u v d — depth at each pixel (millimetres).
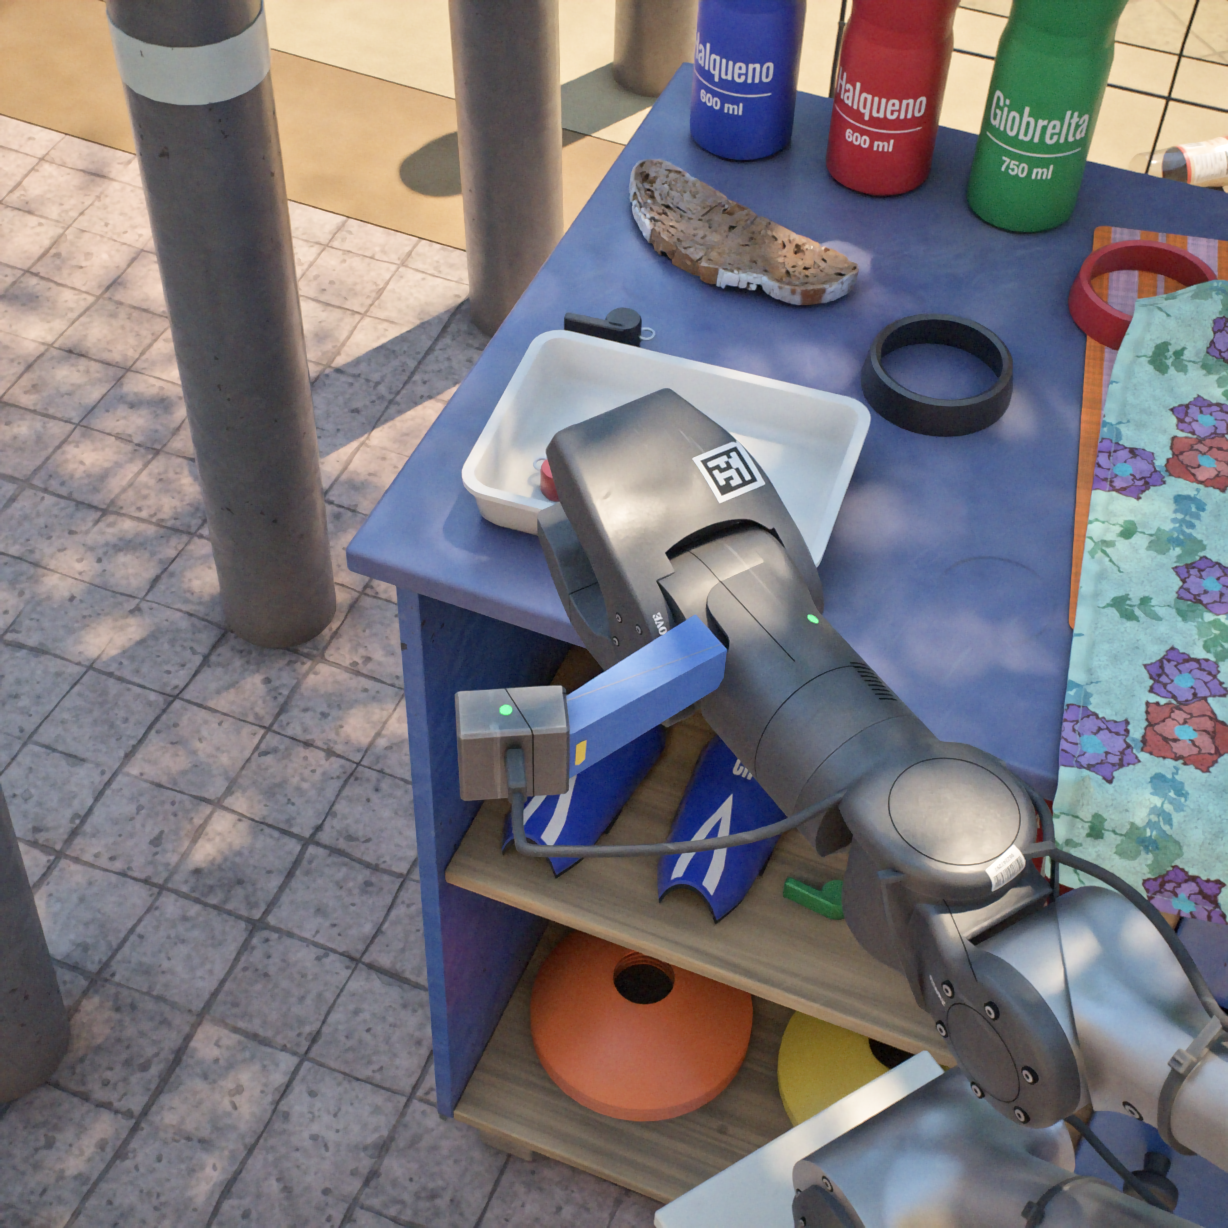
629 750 1402
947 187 1336
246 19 1541
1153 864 995
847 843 769
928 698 1036
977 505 1133
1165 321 1202
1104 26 1193
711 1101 1627
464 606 1091
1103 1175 1261
